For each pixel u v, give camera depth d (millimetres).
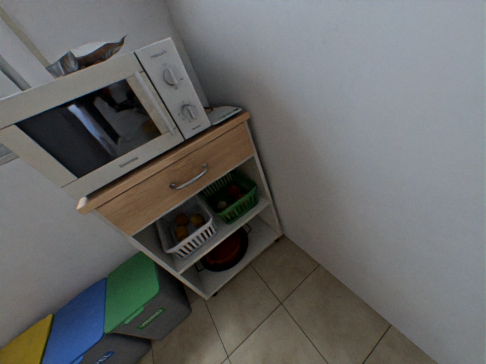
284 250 1090
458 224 313
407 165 324
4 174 642
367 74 293
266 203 911
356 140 377
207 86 818
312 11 305
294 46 367
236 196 939
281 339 785
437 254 377
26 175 673
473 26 191
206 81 796
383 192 396
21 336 825
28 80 588
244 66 530
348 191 481
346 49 297
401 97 275
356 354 682
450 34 206
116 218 530
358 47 282
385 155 346
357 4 255
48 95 372
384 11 237
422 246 395
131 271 906
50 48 587
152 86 461
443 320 473
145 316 793
